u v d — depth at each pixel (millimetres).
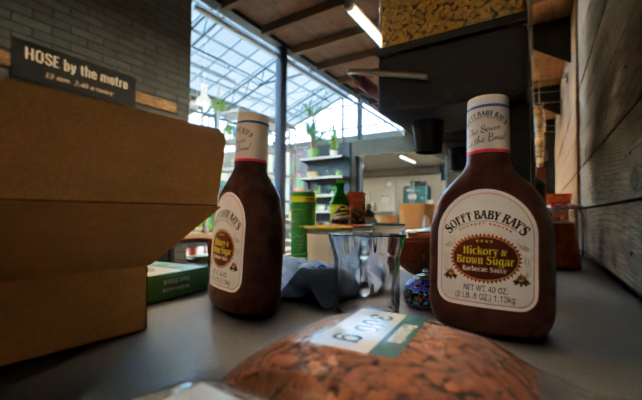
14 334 261
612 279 631
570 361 273
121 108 204
